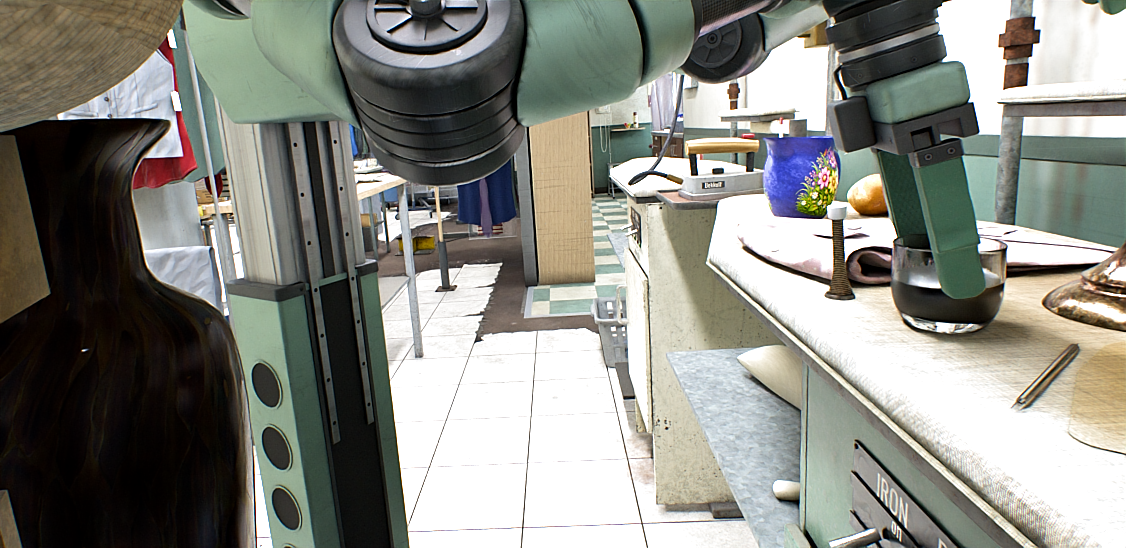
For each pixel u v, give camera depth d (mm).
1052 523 252
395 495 906
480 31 296
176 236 2772
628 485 1853
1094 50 807
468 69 285
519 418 2329
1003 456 288
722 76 665
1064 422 311
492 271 4760
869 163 1402
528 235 4155
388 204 9256
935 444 328
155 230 2631
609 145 9203
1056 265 559
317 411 781
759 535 696
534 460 2029
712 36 654
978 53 1024
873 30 401
